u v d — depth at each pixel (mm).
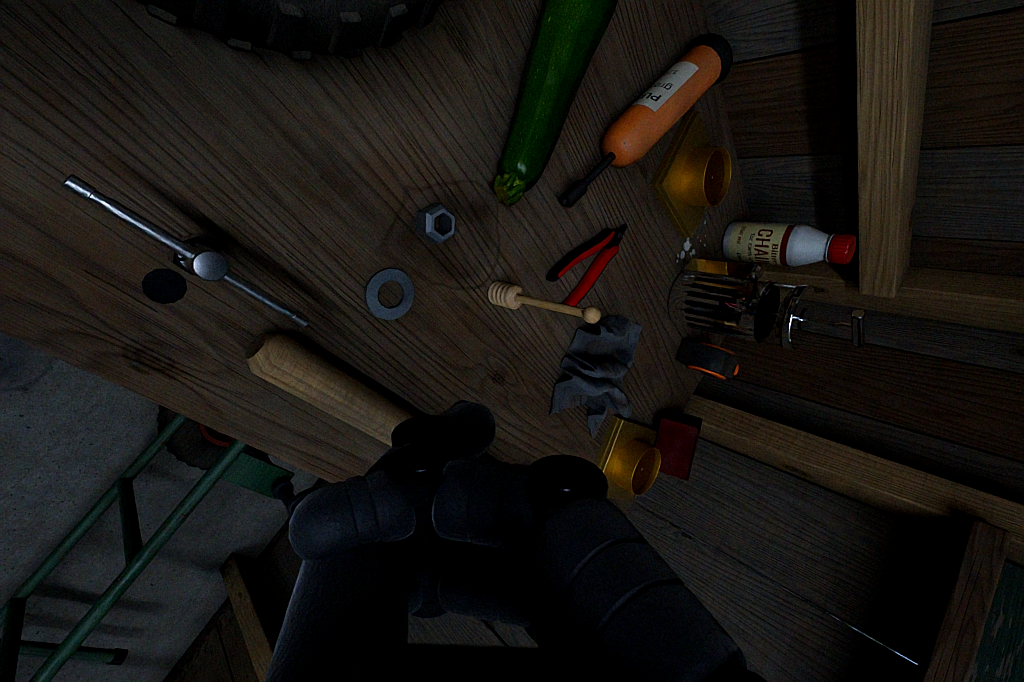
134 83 213
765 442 657
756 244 616
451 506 122
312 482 1235
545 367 458
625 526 110
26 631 904
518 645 734
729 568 651
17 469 840
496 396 421
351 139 283
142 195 224
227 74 235
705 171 506
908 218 609
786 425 656
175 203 234
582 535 107
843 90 553
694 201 522
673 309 583
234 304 262
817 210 712
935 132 535
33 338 211
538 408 466
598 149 435
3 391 805
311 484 1235
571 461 132
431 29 301
